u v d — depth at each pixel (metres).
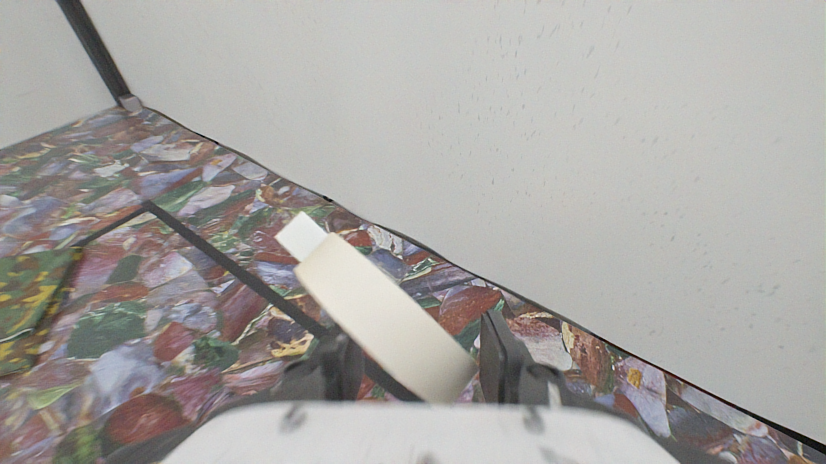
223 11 0.479
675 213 0.296
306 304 0.462
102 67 0.780
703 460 0.087
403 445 0.069
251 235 0.549
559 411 0.082
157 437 0.095
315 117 0.502
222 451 0.069
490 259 0.458
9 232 0.563
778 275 0.278
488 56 0.310
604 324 0.409
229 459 0.066
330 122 0.484
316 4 0.383
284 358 0.412
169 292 0.479
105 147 0.728
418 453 0.066
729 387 0.361
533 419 0.074
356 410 0.082
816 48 0.201
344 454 0.066
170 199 0.611
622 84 0.267
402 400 0.378
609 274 0.368
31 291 0.473
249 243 0.537
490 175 0.381
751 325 0.312
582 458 0.066
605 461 0.066
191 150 0.714
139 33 0.658
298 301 0.465
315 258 0.151
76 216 0.586
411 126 0.413
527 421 0.075
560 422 0.078
